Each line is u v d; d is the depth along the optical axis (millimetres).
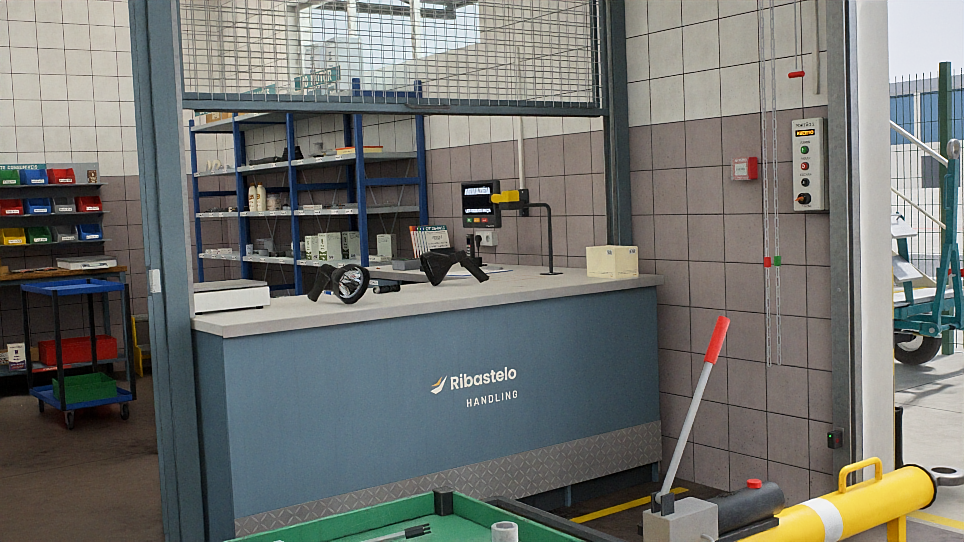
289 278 7620
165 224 3305
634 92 4481
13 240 7332
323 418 3409
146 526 4068
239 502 3242
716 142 4119
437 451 3688
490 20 5308
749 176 3933
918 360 6770
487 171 5435
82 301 7883
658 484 4357
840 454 3655
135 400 6775
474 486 3788
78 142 7821
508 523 1145
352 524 1438
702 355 4272
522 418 3917
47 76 7669
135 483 4716
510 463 3885
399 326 3574
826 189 3666
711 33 4094
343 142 6748
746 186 4010
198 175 7762
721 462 4230
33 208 7407
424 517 1506
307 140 7189
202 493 3464
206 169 7809
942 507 3877
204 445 3408
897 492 2854
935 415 5378
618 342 4204
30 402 6851
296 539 1387
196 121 8370
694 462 4357
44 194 7672
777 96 3853
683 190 4288
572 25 4355
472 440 3780
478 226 5028
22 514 4292
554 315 3994
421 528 1315
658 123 4376
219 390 3248
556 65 4901
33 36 7598
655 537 2356
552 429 4009
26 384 7585
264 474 3290
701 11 4128
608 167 4534
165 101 3290
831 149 3588
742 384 4105
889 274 3723
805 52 3734
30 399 6962
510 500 1523
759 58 3908
